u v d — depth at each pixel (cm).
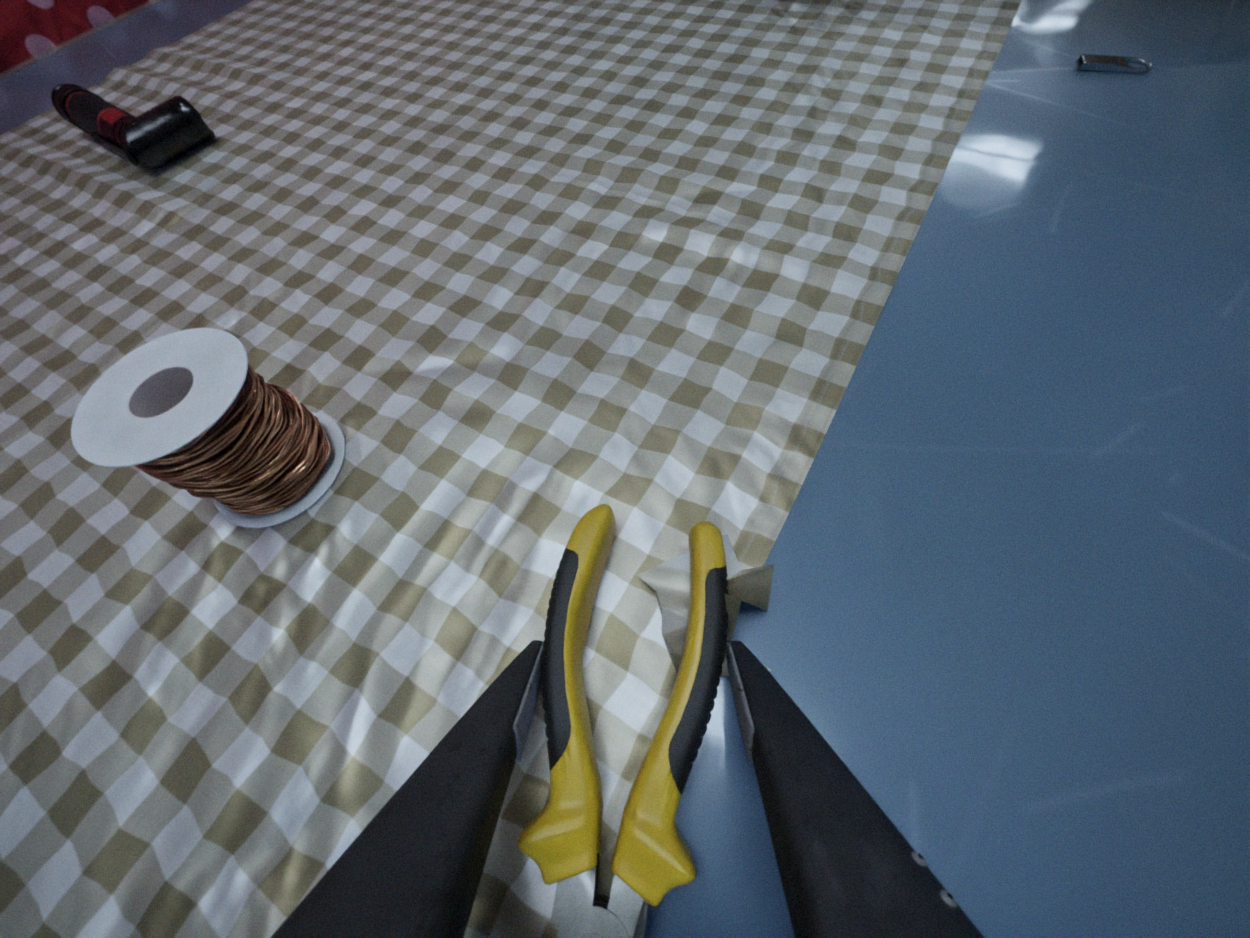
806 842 9.9
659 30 42.1
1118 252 25.2
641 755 16.3
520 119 37.0
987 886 14.0
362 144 37.3
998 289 24.8
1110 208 26.8
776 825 10.8
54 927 15.5
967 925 8.5
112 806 17.0
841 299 25.3
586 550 17.6
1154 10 36.5
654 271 27.6
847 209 28.6
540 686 16.2
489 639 18.6
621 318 26.1
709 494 20.7
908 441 21.1
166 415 17.2
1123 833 14.3
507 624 18.8
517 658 16.1
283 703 18.1
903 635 17.4
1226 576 17.4
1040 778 15.1
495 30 45.1
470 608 19.2
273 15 52.0
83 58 51.2
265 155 37.8
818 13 40.9
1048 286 24.6
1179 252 24.9
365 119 39.2
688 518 20.2
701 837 15.2
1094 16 36.8
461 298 27.9
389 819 10.6
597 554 17.8
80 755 17.9
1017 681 16.4
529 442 22.8
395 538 21.0
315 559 20.9
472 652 18.4
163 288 30.9
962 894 14.0
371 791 16.5
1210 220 25.7
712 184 30.7
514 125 36.6
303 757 17.2
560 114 36.8
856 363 23.2
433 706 17.6
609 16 44.4
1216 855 13.9
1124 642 16.7
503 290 27.9
